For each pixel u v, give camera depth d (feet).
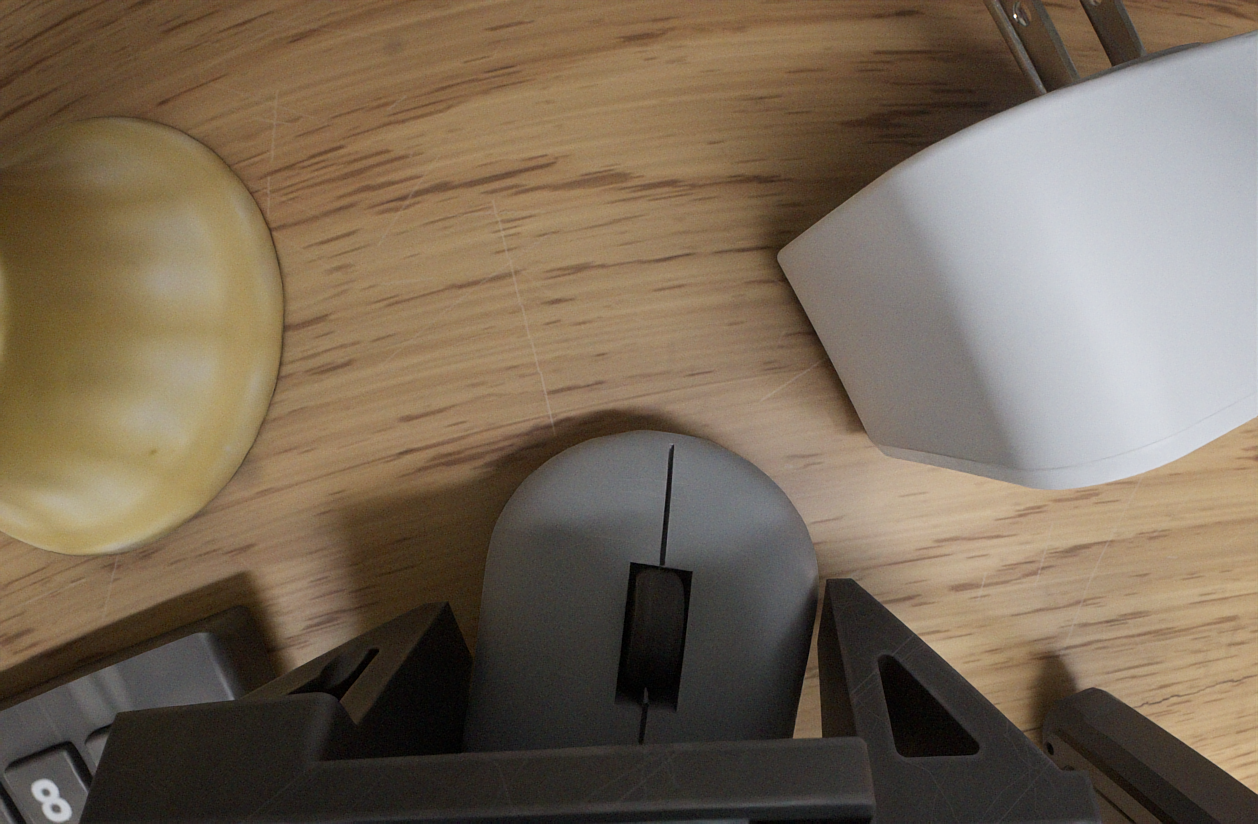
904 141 0.344
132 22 0.268
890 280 0.251
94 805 0.253
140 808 0.250
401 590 0.452
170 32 0.276
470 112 0.325
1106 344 0.197
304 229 0.347
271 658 0.464
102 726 0.412
